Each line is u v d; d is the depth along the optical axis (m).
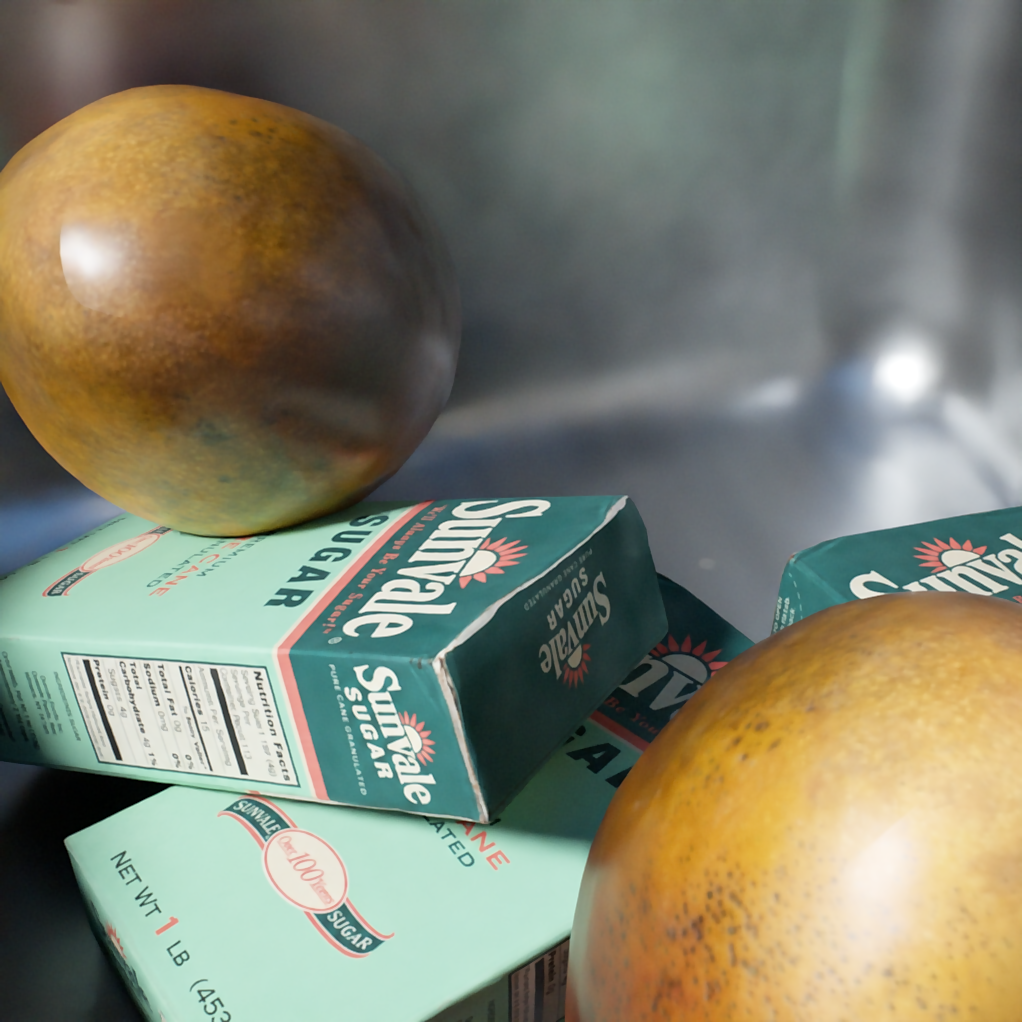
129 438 0.324
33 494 0.474
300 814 0.331
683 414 0.514
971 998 0.210
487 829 0.327
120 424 0.321
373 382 0.336
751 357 0.520
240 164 0.319
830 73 0.467
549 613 0.307
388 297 0.334
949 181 0.480
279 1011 0.291
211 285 0.307
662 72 0.453
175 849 0.324
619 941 0.254
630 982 0.248
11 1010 0.340
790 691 0.246
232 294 0.308
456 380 0.496
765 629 0.439
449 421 0.499
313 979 0.297
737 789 0.238
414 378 0.348
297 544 0.356
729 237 0.493
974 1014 0.210
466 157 0.452
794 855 0.225
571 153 0.461
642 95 0.455
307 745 0.304
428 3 0.422
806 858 0.224
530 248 0.476
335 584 0.325
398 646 0.287
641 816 0.257
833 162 0.486
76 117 0.334
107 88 0.412
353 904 0.311
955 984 0.210
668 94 0.457
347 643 0.293
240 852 0.322
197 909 0.311
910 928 0.214
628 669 0.337
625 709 0.360
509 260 0.477
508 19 0.430
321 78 0.426
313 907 0.310
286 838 0.325
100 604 0.347
